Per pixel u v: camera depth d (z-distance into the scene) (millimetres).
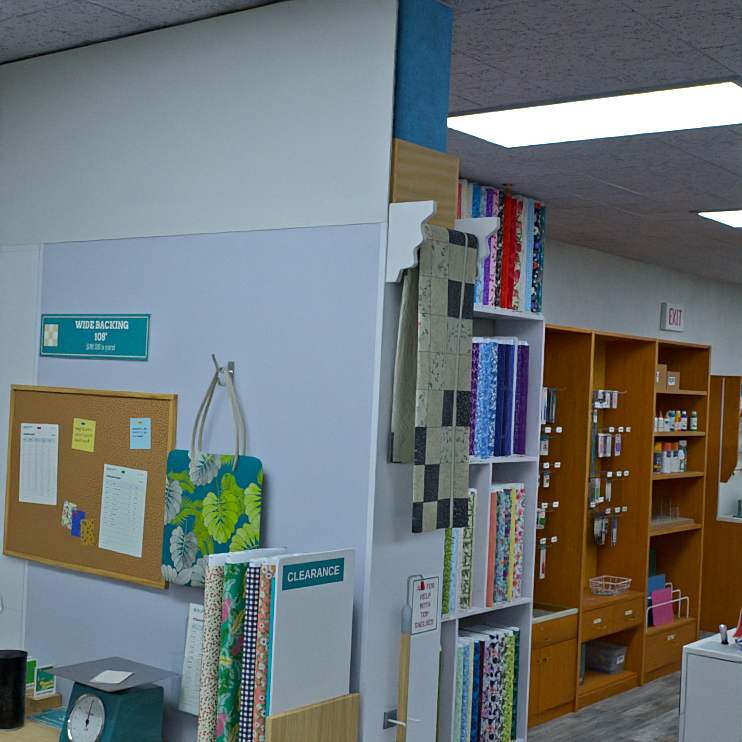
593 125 4275
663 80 3658
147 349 3292
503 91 3883
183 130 3242
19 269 3688
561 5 2992
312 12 2960
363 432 2809
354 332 2837
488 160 5067
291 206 2981
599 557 7696
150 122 3328
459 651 5518
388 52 2804
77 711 3049
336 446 2859
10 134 3745
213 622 2734
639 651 7498
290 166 2988
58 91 3598
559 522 6917
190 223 3211
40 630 3556
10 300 3711
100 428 3398
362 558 2797
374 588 2792
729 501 9516
